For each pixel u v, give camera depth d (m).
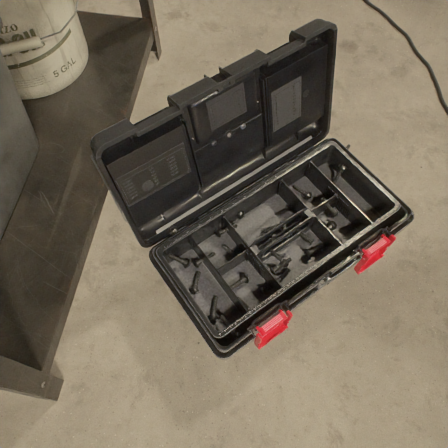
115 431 0.745
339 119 1.068
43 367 0.699
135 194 0.665
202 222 0.753
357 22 1.229
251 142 0.768
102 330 0.823
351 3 1.266
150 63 1.151
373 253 0.736
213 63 1.154
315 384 0.782
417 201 0.961
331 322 0.834
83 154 0.890
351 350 0.810
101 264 0.886
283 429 0.748
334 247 0.766
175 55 1.166
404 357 0.805
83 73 0.994
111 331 0.823
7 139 0.755
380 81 1.126
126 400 0.767
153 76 1.130
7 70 0.727
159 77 1.129
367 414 0.760
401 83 1.123
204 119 0.655
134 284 0.866
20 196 0.842
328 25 0.678
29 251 0.789
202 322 0.678
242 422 0.752
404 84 1.121
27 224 0.814
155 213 0.717
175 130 0.635
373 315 0.841
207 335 0.679
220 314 0.732
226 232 0.804
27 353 0.706
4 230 0.793
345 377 0.788
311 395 0.773
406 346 0.814
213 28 1.215
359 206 0.832
